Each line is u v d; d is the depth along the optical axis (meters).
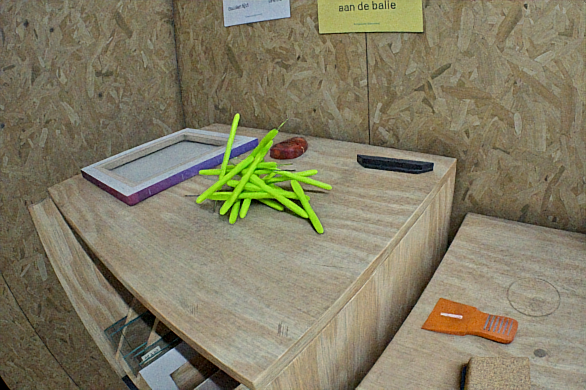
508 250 0.474
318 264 0.339
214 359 0.228
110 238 0.384
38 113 0.622
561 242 0.465
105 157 0.810
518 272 0.422
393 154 0.619
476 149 0.562
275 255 0.356
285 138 0.746
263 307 0.281
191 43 0.894
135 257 0.348
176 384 0.510
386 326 0.421
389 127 0.646
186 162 0.588
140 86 0.870
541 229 0.511
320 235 0.389
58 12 0.607
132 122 0.868
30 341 0.583
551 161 0.488
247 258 0.352
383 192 0.481
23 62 0.558
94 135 0.773
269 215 0.438
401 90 0.608
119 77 0.808
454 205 0.618
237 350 0.233
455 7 0.503
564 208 0.492
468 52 0.517
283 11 0.690
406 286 0.457
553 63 0.440
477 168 0.571
